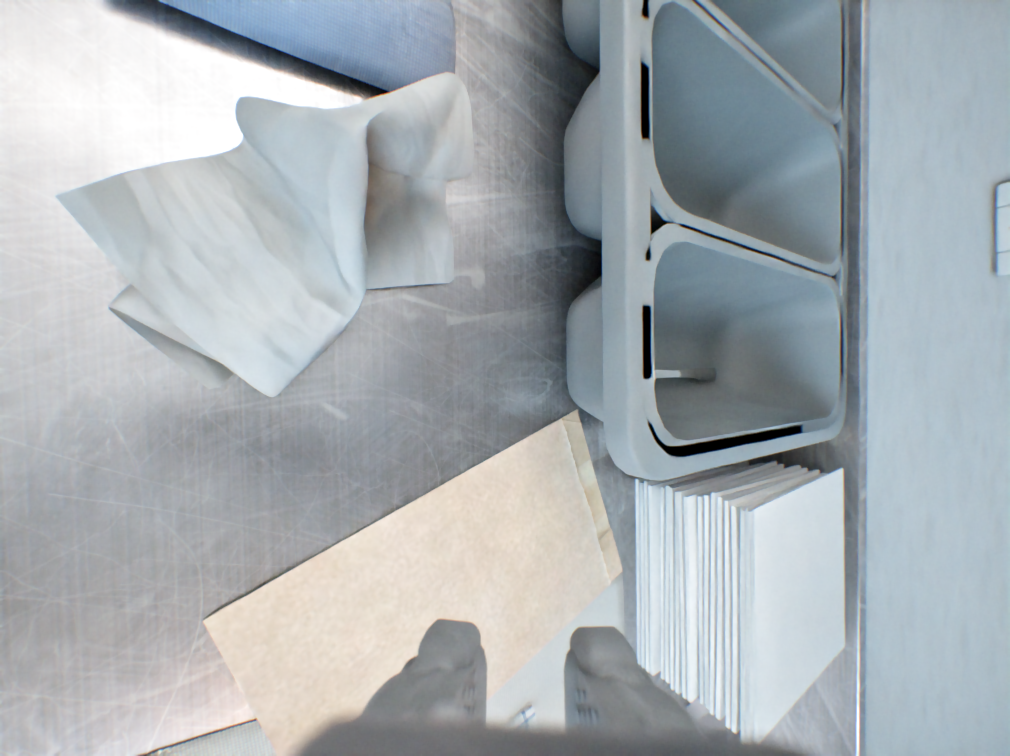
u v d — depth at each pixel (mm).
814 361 350
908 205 341
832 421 330
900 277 346
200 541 176
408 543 225
